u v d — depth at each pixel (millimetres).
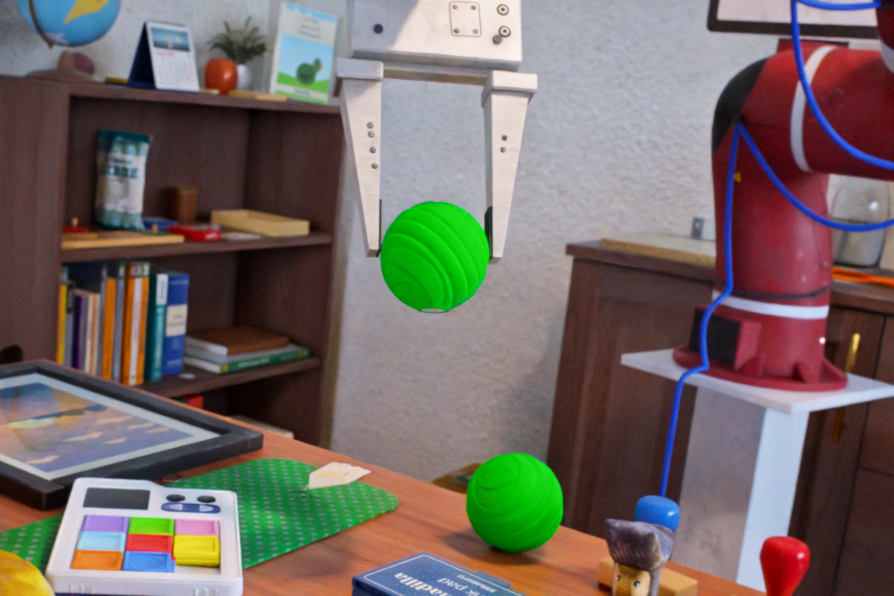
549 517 761
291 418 2980
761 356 1395
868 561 1827
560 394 2109
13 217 2215
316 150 2839
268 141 2924
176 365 2622
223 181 2922
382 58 722
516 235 2646
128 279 2423
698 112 2373
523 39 2582
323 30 2759
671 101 2403
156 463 851
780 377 1389
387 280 693
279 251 2942
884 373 1783
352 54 718
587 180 2530
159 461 854
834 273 2009
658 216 2446
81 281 2399
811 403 1329
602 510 2087
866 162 1239
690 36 2365
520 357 2674
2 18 2365
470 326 2743
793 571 661
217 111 2857
